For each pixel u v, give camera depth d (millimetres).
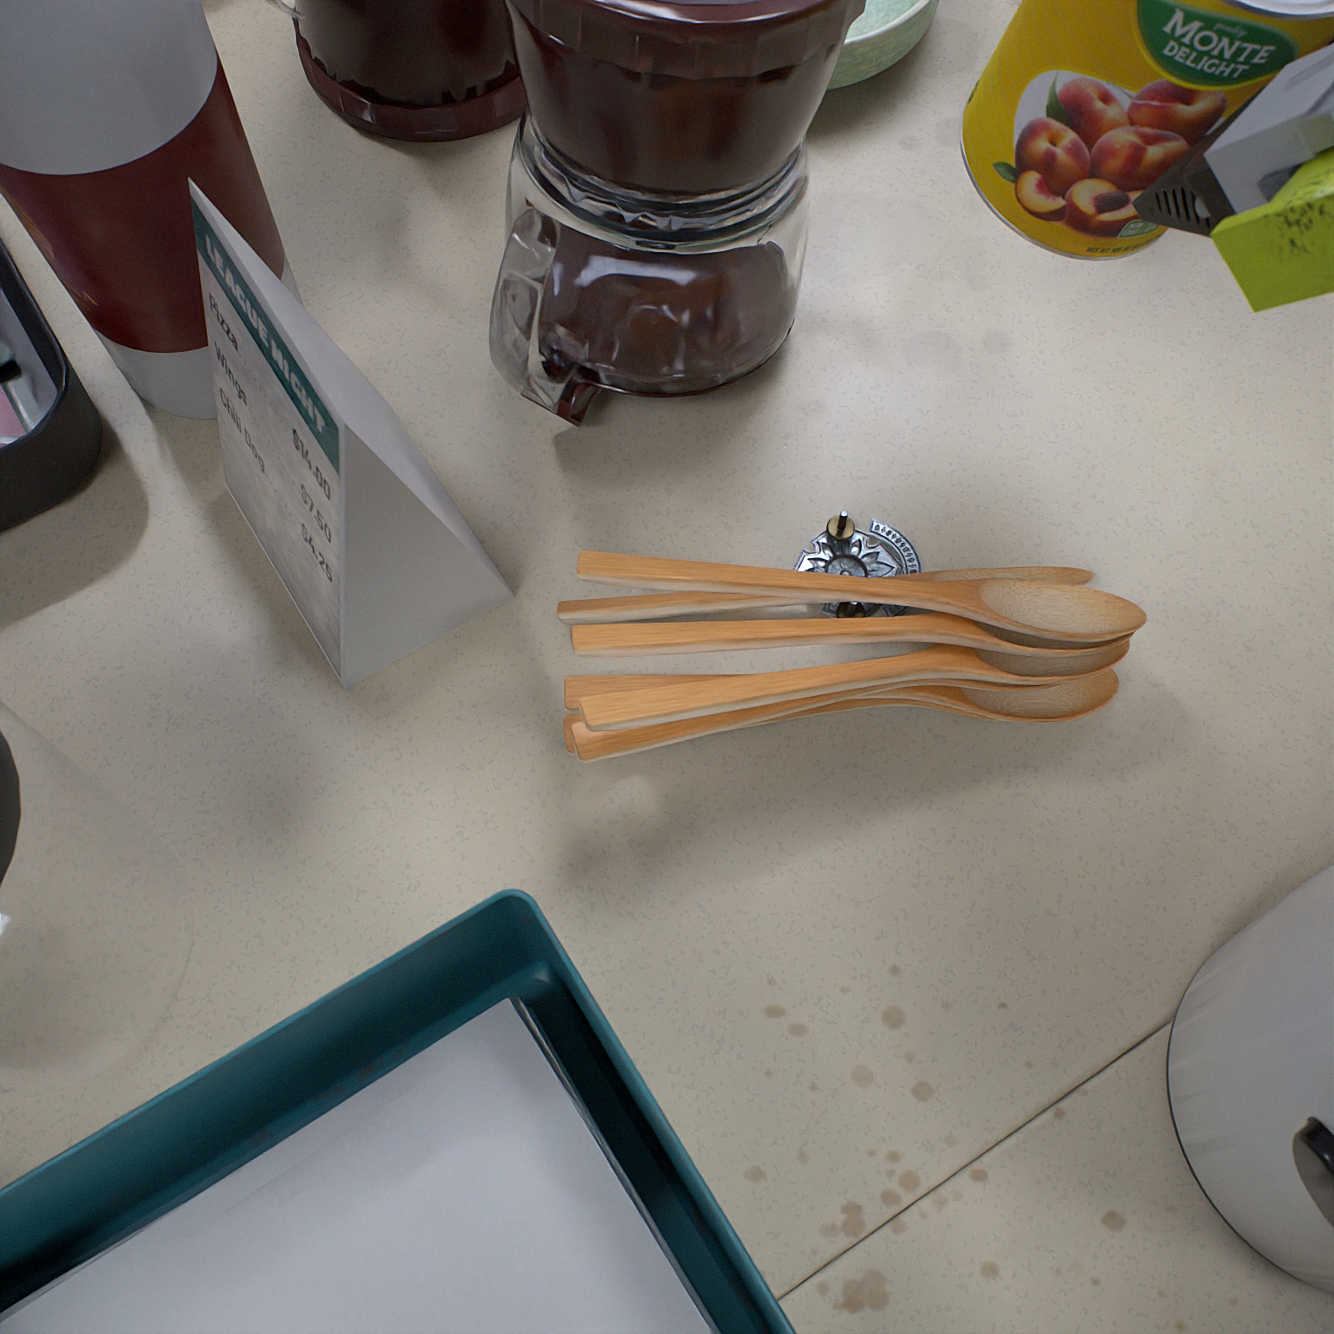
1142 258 567
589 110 412
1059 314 555
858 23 603
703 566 456
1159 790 476
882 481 523
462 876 461
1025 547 513
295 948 451
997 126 398
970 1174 426
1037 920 458
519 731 482
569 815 470
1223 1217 419
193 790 471
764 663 493
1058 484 524
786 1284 414
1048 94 373
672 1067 438
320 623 476
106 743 478
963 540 514
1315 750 483
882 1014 445
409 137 582
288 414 405
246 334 409
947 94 600
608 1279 371
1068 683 482
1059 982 450
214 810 469
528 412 533
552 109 424
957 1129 431
